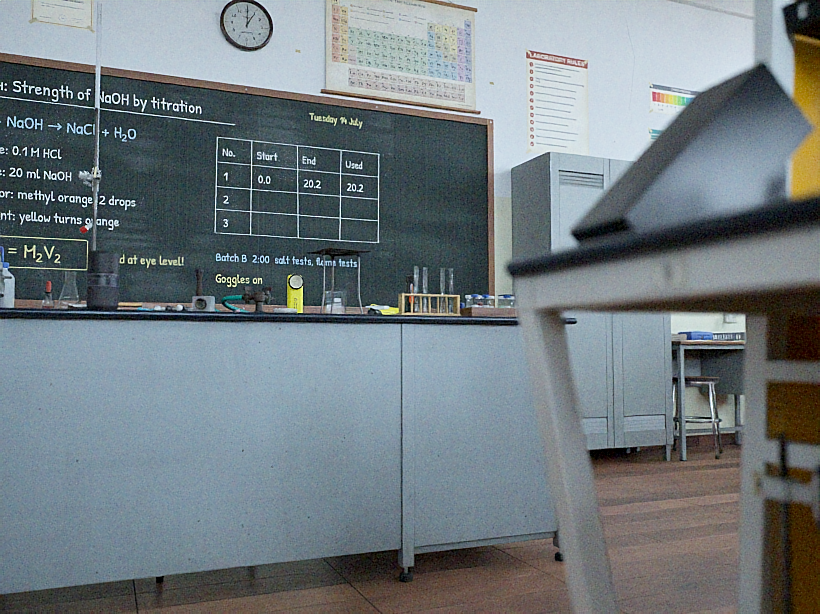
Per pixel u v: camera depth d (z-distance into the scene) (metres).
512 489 2.404
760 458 0.998
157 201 3.995
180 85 4.072
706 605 2.033
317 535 2.147
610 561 2.459
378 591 2.157
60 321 1.915
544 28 5.042
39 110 3.794
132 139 3.962
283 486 2.116
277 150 4.266
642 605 2.034
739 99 0.792
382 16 4.568
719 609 2.002
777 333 1.014
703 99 0.857
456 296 2.415
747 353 1.034
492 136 4.808
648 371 4.647
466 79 4.769
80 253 3.834
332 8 4.444
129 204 3.938
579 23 5.158
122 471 1.954
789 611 0.866
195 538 2.016
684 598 2.091
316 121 4.366
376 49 4.538
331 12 4.440
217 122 4.141
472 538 2.339
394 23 4.597
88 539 1.914
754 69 0.801
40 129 3.791
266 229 4.217
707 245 0.616
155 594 2.134
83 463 1.918
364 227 4.448
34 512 1.869
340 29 4.455
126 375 1.970
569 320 2.481
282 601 2.072
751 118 0.795
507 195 4.860
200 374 2.043
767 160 0.799
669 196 0.756
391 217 4.519
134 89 3.979
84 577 1.905
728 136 0.784
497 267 4.803
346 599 2.088
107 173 3.905
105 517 1.932
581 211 4.512
